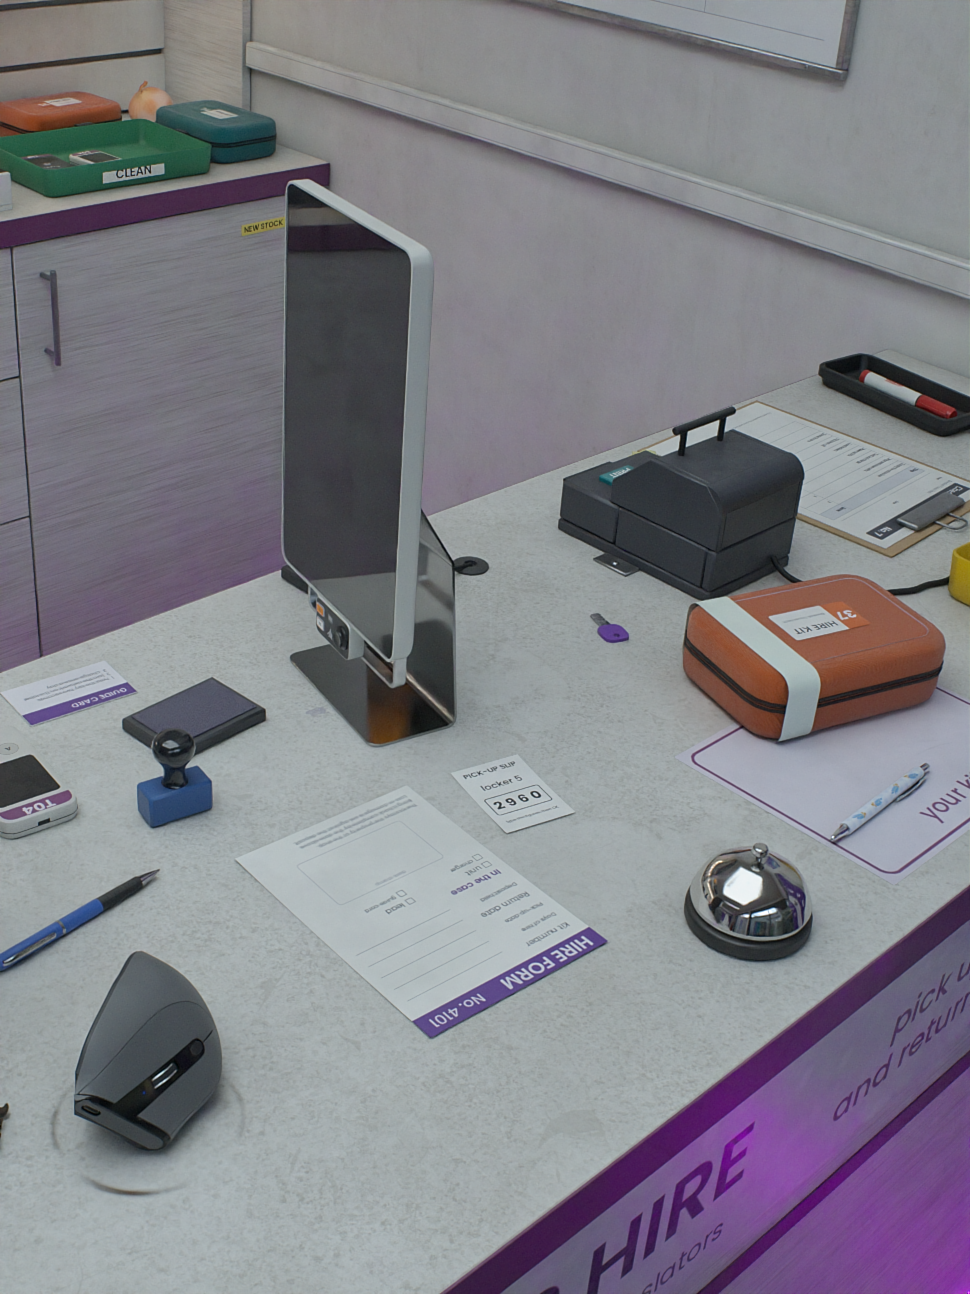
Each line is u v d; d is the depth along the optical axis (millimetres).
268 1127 916
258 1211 865
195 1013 922
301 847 1132
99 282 2525
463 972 1035
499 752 1249
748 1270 1252
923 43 1918
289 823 1156
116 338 2591
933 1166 1503
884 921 1108
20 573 2647
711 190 2177
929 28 1906
